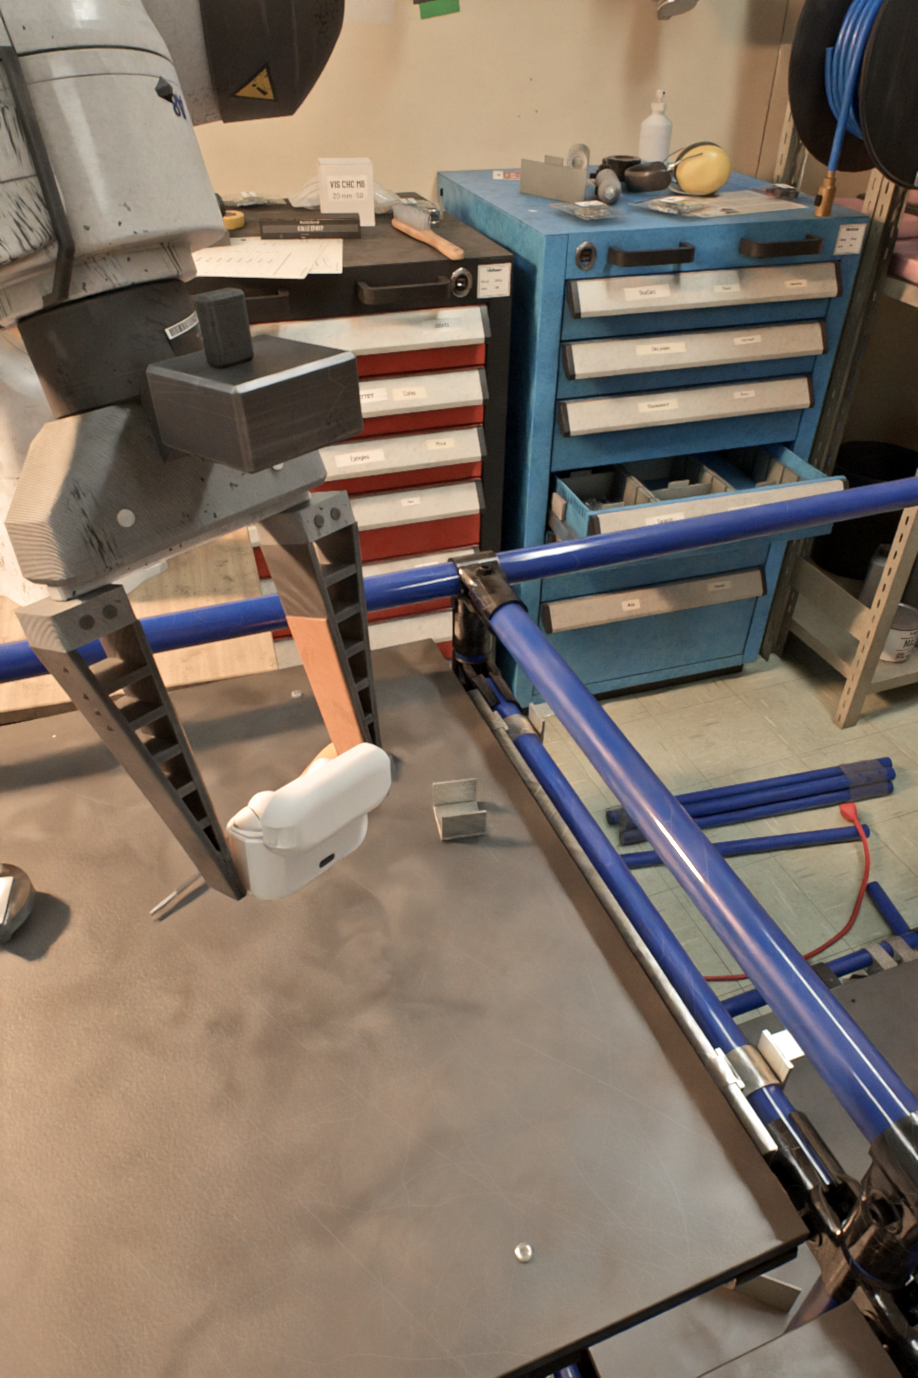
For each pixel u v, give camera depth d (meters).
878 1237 0.405
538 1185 0.445
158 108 0.260
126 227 0.255
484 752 0.689
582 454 1.747
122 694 0.863
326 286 1.430
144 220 0.257
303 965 0.540
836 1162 0.472
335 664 0.361
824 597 2.107
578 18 1.850
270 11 0.326
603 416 1.684
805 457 1.917
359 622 0.365
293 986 0.529
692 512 1.670
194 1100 0.475
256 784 0.658
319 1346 0.392
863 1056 0.414
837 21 1.364
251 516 0.335
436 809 0.639
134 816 0.632
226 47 0.330
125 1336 0.393
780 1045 0.511
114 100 0.248
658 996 0.528
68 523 0.275
